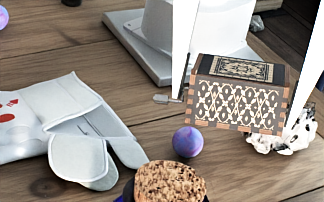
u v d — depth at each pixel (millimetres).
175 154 960
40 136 916
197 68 540
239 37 1144
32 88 987
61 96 979
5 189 858
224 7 1087
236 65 554
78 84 1007
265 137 978
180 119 1019
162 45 1102
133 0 1249
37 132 920
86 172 881
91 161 896
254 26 2802
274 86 521
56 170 874
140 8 1233
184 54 535
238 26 1125
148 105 1030
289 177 964
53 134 919
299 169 980
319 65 520
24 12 1161
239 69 546
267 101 525
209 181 931
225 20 1090
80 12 1190
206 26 1078
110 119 986
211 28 1083
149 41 1117
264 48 1203
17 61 1056
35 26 1135
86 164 890
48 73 1047
